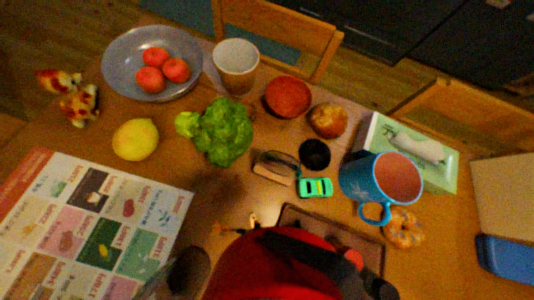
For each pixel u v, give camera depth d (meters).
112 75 0.370
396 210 0.368
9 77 1.106
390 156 0.327
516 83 1.521
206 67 0.466
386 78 1.464
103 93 0.409
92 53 1.232
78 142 0.365
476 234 0.393
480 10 1.131
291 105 0.446
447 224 0.394
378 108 1.348
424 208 0.400
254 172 0.357
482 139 1.358
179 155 0.380
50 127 0.369
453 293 0.347
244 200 0.363
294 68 0.607
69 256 0.300
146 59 0.392
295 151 0.413
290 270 0.065
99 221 0.322
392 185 0.350
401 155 0.309
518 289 0.364
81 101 0.346
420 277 0.351
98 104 0.398
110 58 0.376
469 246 0.383
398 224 0.355
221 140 0.275
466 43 1.311
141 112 0.403
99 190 0.339
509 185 0.373
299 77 0.620
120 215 0.329
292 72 0.611
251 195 0.368
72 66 1.180
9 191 0.322
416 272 0.353
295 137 0.425
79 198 0.331
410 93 1.437
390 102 1.382
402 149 0.390
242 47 0.385
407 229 0.362
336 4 1.275
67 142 0.363
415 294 0.339
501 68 1.362
